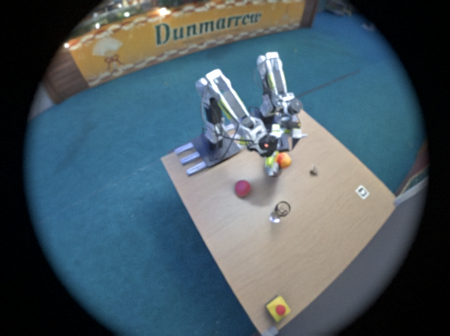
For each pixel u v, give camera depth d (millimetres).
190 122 2254
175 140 2093
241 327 1174
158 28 2584
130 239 1494
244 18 3221
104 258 1394
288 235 821
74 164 1887
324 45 3683
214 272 1381
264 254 776
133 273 1349
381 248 632
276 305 626
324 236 818
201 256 1444
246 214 872
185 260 1424
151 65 3000
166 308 1228
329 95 2644
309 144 1118
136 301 1239
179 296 1279
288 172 1005
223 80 688
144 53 2761
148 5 2289
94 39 2175
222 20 3037
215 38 3249
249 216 867
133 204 1666
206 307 1245
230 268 744
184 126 2215
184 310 1227
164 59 3033
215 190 937
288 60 3179
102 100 2488
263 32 3705
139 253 1436
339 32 4303
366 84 2903
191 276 1360
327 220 860
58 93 2380
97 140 2078
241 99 2515
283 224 849
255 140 682
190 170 966
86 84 2578
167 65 2993
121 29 2297
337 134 2206
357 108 2512
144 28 2471
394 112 2530
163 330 1141
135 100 2478
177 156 1048
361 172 1014
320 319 499
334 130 2242
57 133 2141
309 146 1109
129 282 1311
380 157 2029
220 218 860
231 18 3092
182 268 1390
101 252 1419
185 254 1449
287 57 3243
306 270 739
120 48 2492
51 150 1988
